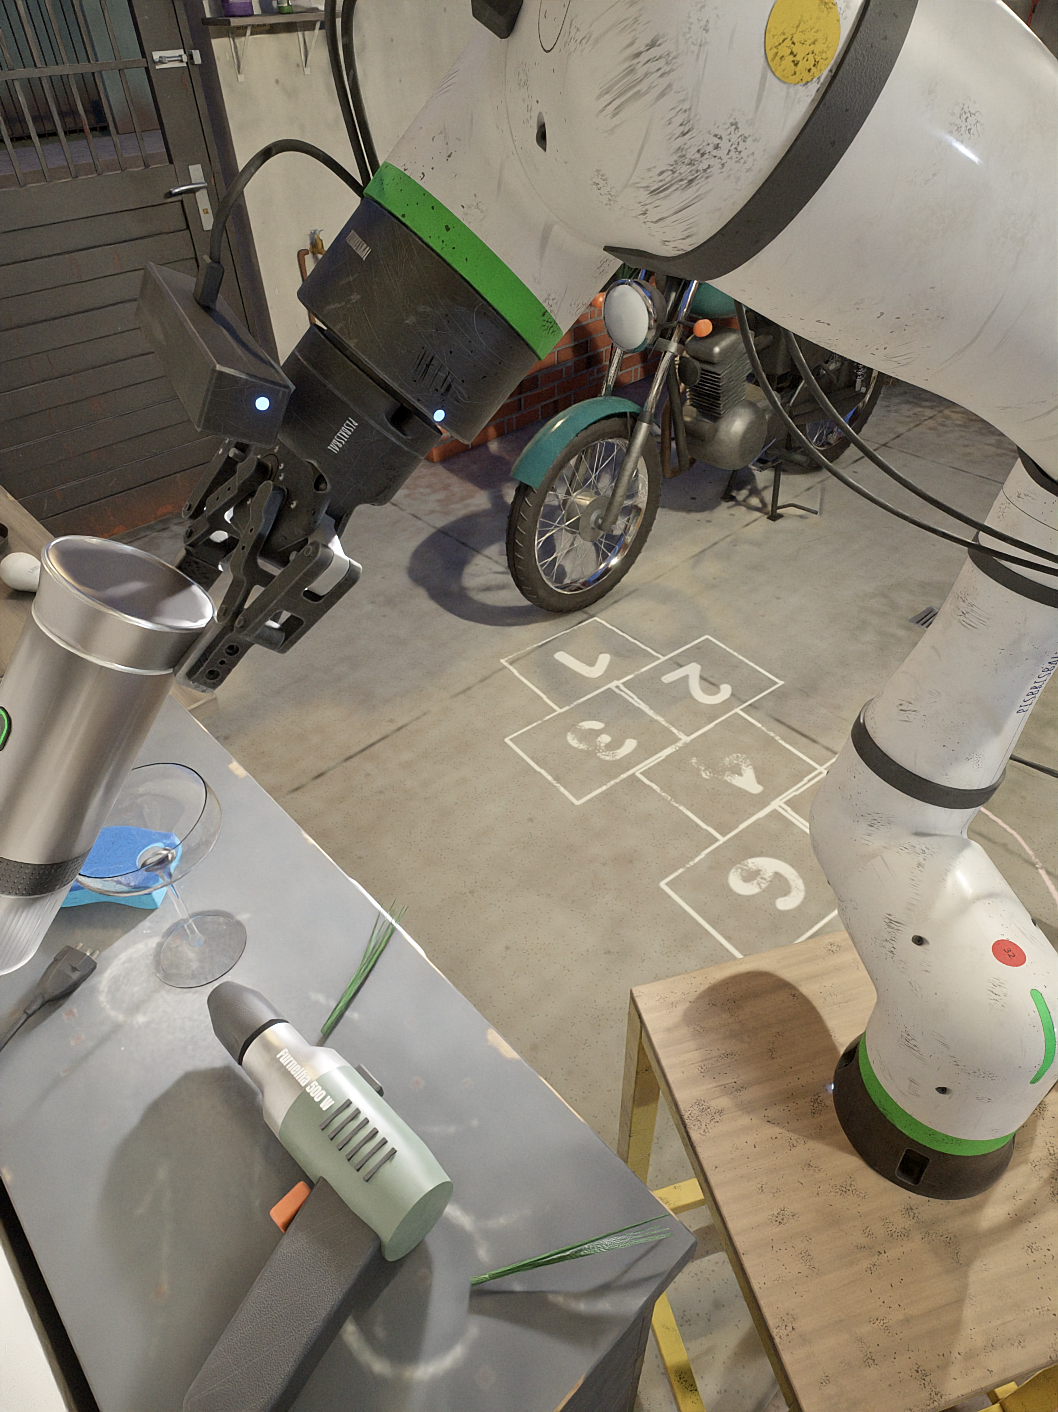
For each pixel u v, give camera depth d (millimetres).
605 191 260
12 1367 461
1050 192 255
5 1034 662
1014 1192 748
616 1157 592
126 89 2547
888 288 268
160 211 2751
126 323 2825
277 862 797
